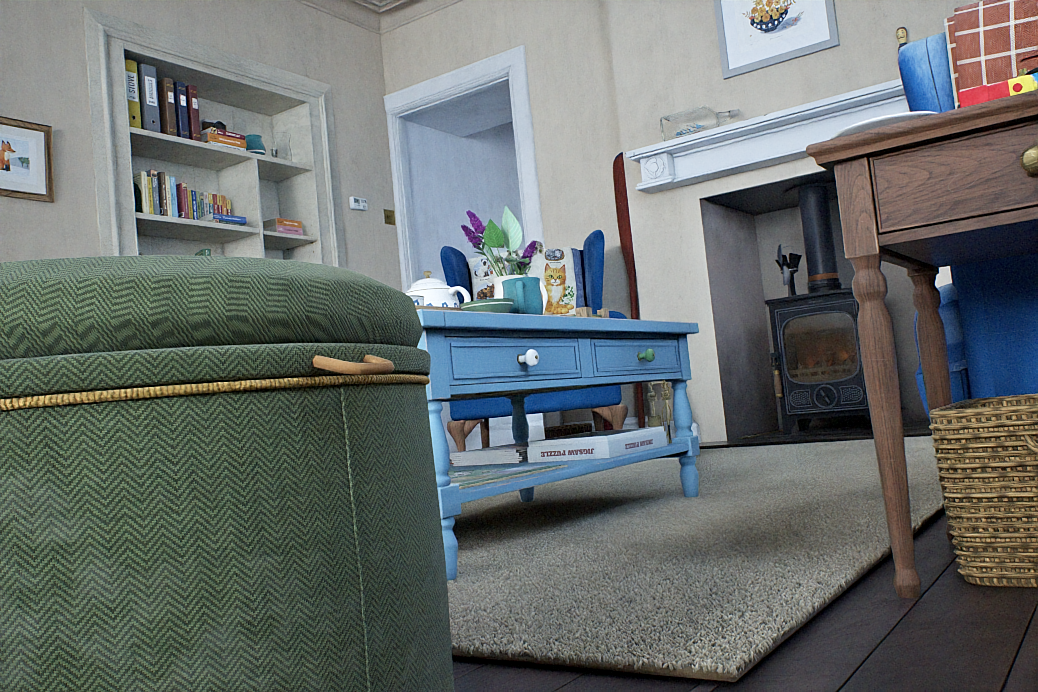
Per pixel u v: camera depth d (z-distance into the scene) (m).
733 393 4.394
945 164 1.108
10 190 3.681
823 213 4.287
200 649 0.493
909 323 4.500
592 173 4.858
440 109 5.646
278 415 0.537
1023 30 1.447
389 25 5.672
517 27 5.132
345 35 5.453
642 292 4.503
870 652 0.931
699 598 1.160
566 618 1.120
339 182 5.260
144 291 0.504
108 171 4.051
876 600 1.139
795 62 4.076
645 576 1.372
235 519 0.512
